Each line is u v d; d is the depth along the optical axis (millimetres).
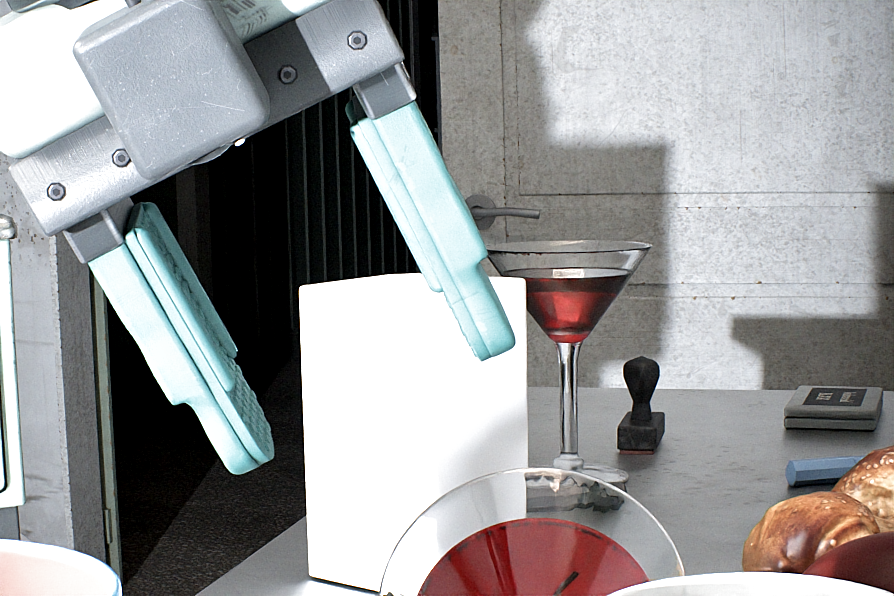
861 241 2373
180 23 306
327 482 713
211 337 384
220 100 312
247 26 328
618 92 2461
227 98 312
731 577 342
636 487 899
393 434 682
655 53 2436
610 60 2458
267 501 4671
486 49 2507
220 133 315
